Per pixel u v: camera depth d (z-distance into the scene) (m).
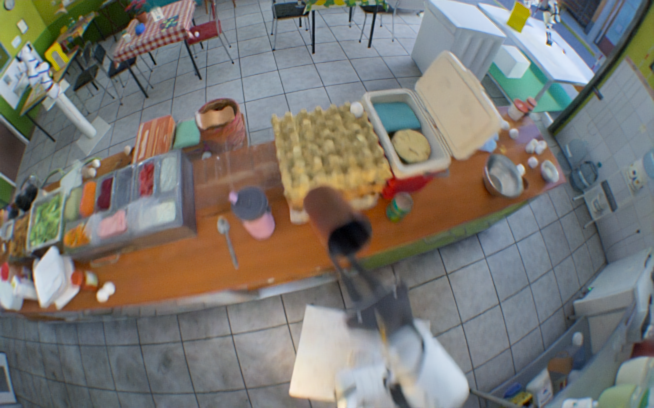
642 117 0.933
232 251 0.863
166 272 0.829
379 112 0.837
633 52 0.742
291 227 0.899
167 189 0.827
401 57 2.686
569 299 1.583
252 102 2.367
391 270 1.769
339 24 2.960
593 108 1.598
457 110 0.695
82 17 2.491
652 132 0.841
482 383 1.397
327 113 0.810
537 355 1.424
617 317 0.947
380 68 2.583
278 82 2.474
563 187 2.047
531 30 1.930
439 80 0.736
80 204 0.792
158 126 1.107
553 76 1.547
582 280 1.638
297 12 2.325
